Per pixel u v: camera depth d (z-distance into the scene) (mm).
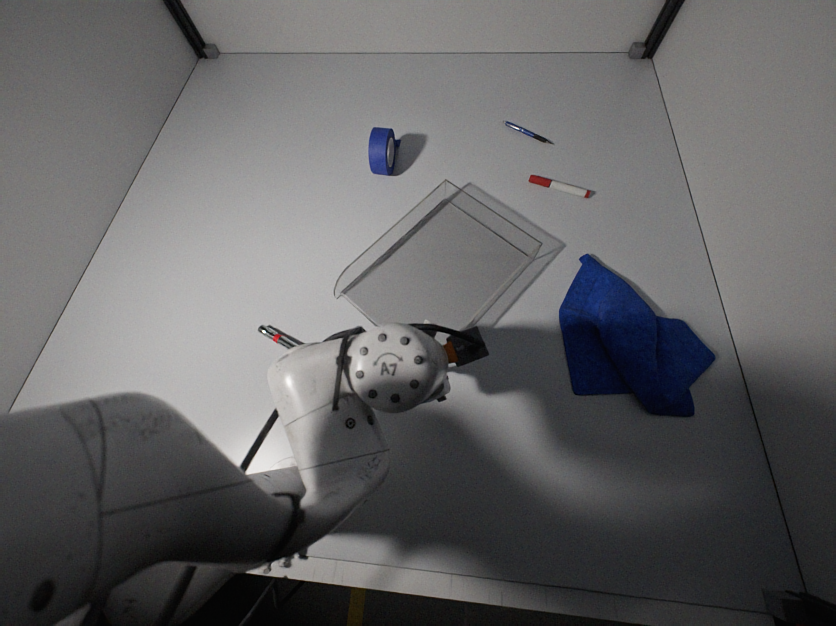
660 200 719
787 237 510
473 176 772
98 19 721
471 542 497
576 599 468
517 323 627
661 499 506
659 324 594
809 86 492
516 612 1058
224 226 752
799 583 460
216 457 160
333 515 205
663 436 540
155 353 640
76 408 138
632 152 776
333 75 941
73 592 116
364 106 884
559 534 496
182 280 701
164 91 892
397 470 540
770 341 527
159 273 711
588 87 869
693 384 569
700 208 691
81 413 136
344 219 742
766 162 552
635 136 795
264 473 425
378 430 282
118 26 764
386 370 255
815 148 478
